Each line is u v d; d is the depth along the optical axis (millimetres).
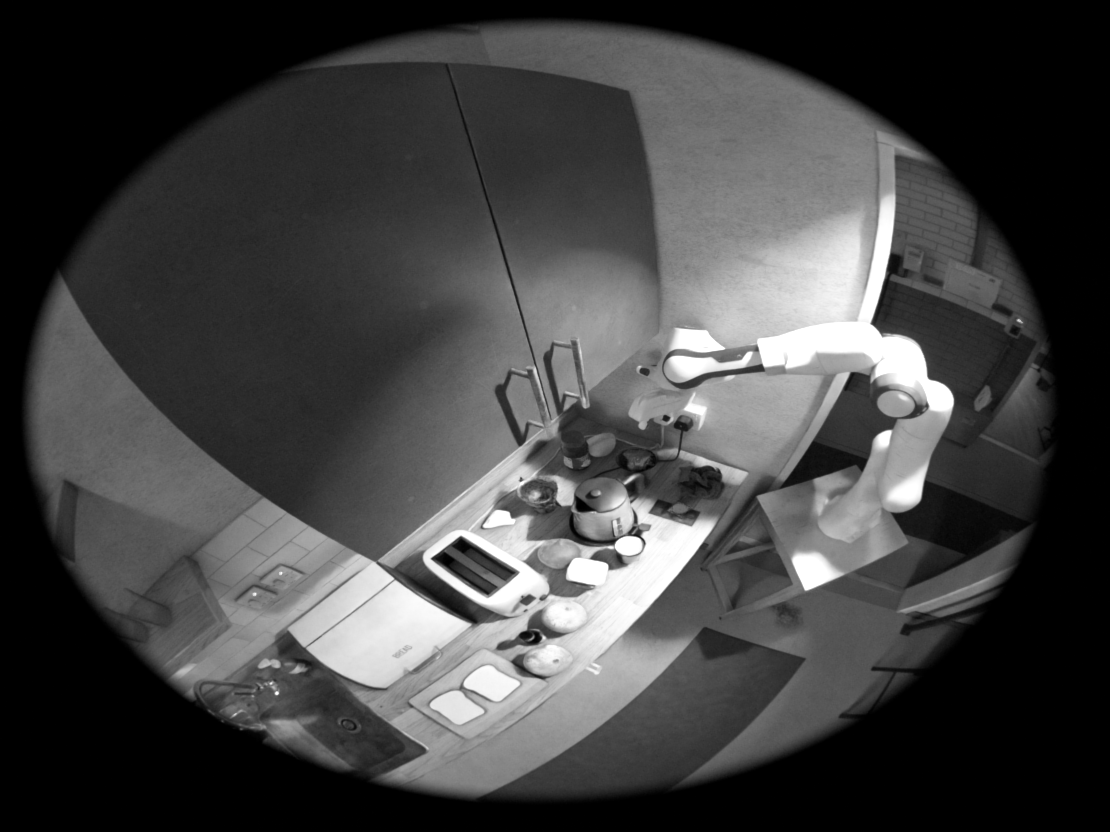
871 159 280
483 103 257
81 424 280
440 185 302
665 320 870
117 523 349
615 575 888
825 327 516
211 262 191
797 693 878
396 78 173
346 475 389
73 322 224
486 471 589
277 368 282
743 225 559
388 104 196
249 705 481
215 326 221
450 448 504
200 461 487
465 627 788
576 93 321
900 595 1112
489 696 600
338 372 333
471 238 370
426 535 1036
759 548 1514
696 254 677
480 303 429
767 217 515
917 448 479
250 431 282
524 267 452
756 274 631
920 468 497
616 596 836
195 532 497
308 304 278
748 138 389
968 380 1545
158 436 410
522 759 823
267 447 301
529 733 971
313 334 295
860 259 459
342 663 593
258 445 293
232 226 187
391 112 206
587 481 910
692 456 1171
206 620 357
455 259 370
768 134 359
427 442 466
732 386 899
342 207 248
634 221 583
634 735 895
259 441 292
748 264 624
